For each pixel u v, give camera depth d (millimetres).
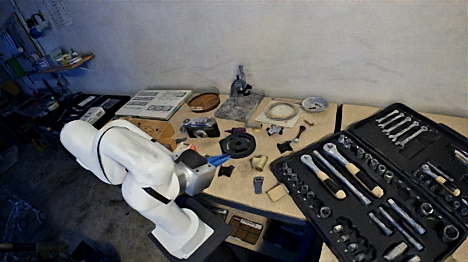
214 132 852
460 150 545
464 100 648
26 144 3009
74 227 1593
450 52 568
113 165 345
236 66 1001
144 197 318
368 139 675
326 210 515
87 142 365
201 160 424
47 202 1877
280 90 1006
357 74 792
